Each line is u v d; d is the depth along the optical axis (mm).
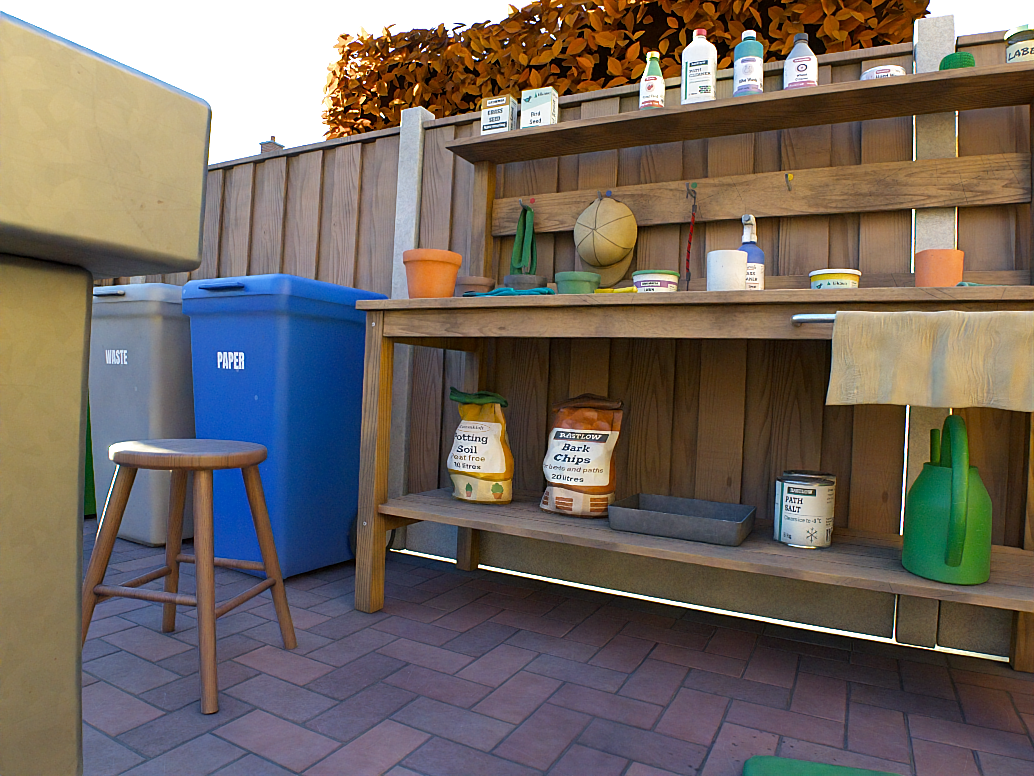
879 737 1117
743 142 1799
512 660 1412
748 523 1451
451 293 1741
